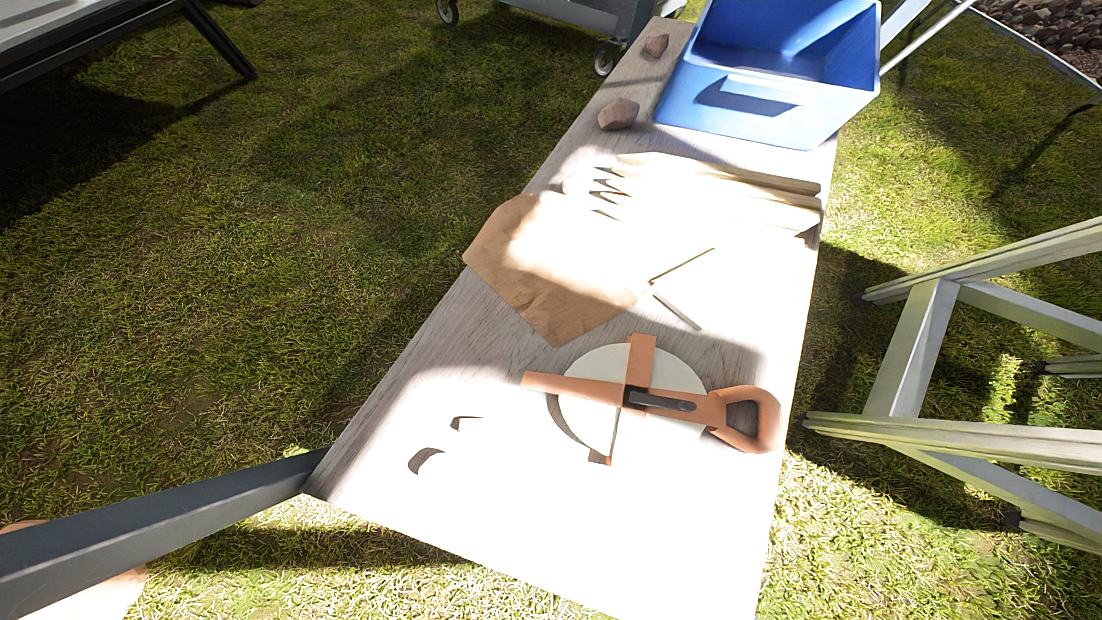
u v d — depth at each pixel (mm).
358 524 436
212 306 579
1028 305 456
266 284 600
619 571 263
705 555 268
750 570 264
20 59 554
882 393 416
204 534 206
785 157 481
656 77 563
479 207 691
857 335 578
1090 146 810
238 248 634
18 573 125
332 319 572
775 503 461
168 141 746
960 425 318
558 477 291
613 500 284
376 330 555
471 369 333
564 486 288
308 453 324
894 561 430
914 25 1015
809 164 475
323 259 623
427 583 415
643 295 364
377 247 638
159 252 626
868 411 414
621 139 491
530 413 315
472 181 723
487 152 757
